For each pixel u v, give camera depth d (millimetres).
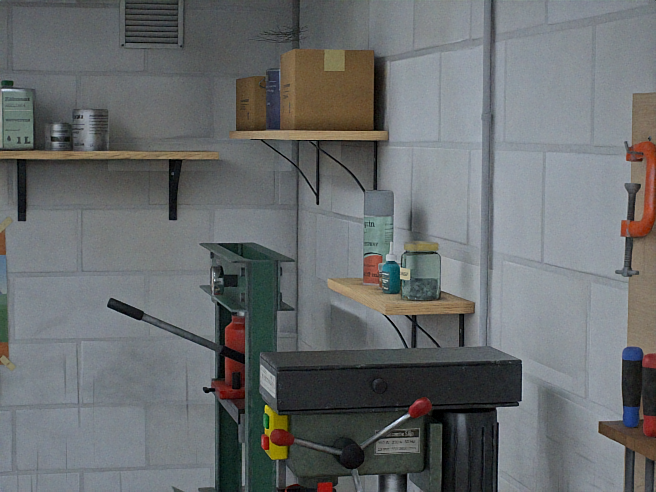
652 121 1925
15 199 4257
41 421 4323
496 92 2658
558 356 2372
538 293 2458
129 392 4374
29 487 4328
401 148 3289
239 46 4371
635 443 1811
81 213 4304
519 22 2535
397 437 2310
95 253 4320
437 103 3018
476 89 2769
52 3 4240
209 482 4451
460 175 2871
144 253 4353
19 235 4267
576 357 2297
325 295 4083
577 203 2285
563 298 2349
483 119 2668
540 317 2449
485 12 2655
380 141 3478
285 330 4468
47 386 4318
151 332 4376
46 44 4243
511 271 2586
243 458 4470
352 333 3771
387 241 3077
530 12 2482
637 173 1973
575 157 2291
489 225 2702
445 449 2339
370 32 3554
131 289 4354
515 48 2555
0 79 4222
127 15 4276
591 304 2236
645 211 1868
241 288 3399
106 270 4331
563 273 2351
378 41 3480
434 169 3042
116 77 4297
